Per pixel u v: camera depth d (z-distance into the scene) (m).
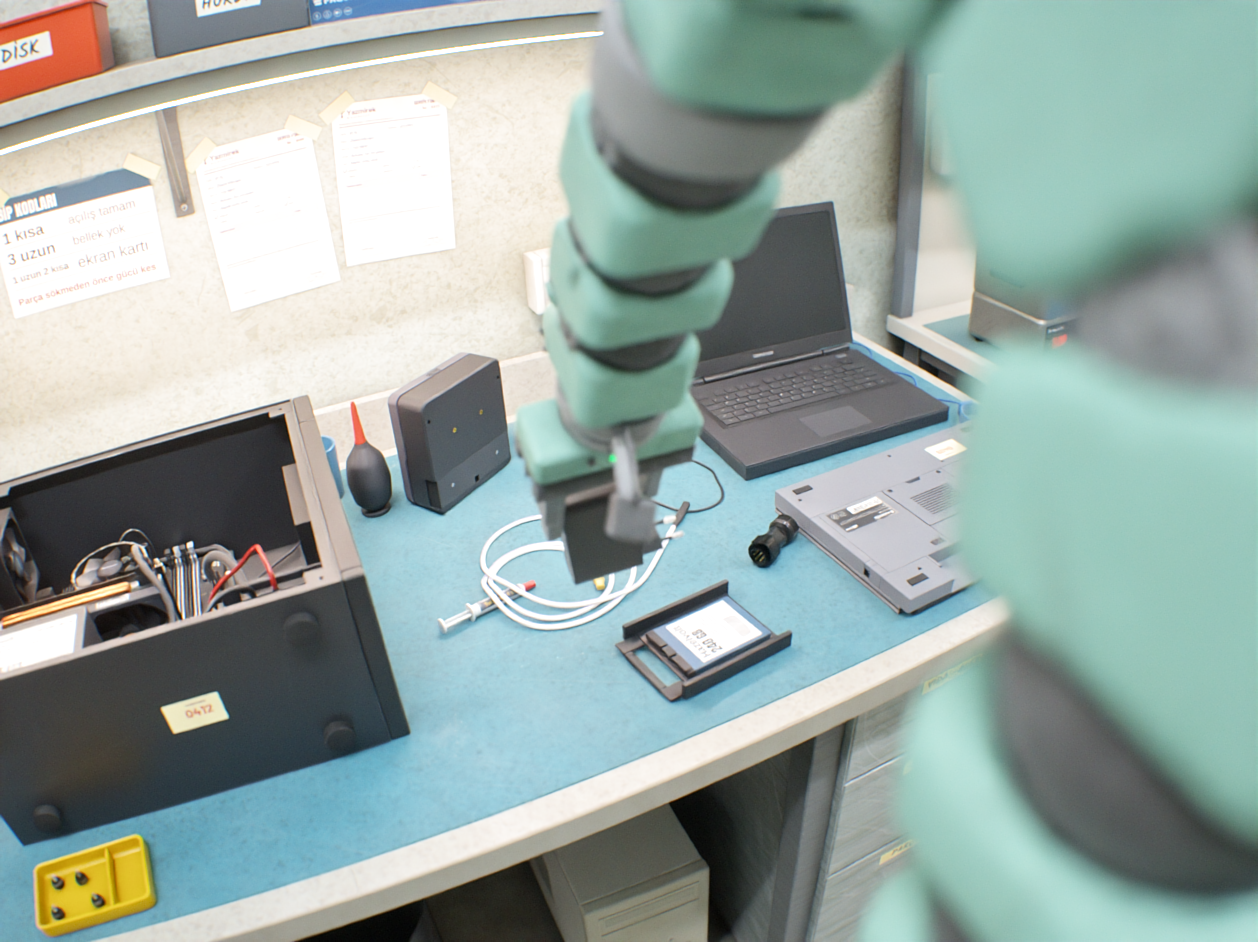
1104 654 0.120
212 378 1.091
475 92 1.073
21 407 0.980
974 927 0.161
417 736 0.779
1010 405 0.134
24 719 0.600
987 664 0.181
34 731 0.609
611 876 1.144
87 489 0.892
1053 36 0.107
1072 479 0.122
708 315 0.444
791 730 0.778
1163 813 0.118
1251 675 0.093
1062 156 0.113
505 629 0.900
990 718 0.172
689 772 0.739
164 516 0.950
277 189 1.018
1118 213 0.105
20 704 0.593
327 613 0.683
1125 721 0.123
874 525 0.968
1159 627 0.109
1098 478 0.117
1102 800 0.128
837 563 0.961
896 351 1.619
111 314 0.989
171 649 0.635
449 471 1.070
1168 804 0.117
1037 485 0.130
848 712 0.808
